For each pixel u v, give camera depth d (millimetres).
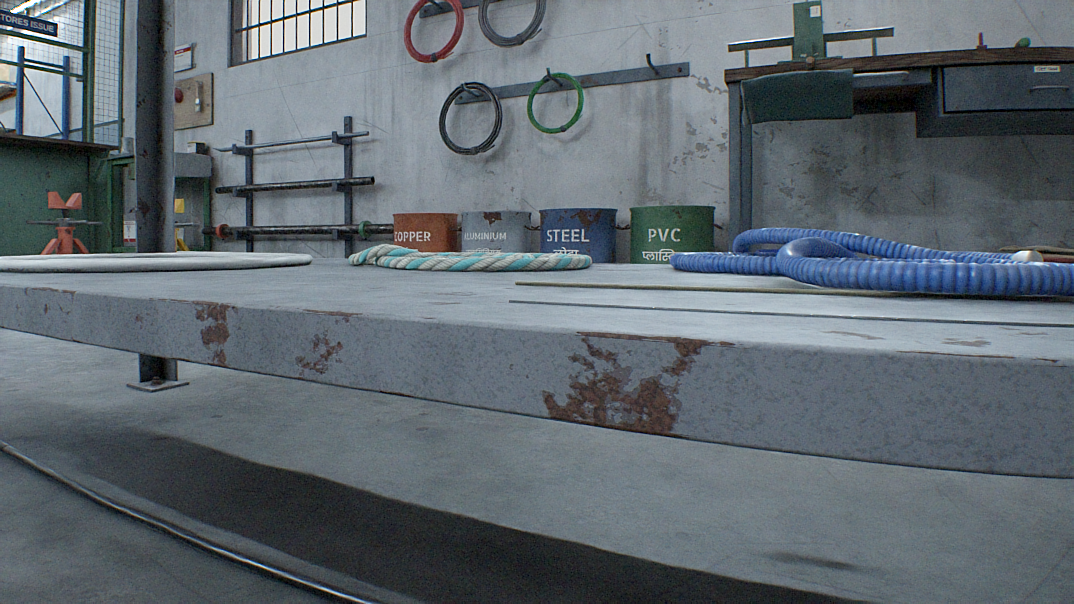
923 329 180
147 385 1123
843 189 2421
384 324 231
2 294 394
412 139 3507
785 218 2543
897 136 2306
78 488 634
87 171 4746
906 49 2270
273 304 267
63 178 4583
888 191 2333
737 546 527
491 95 3124
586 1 2958
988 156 2135
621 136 2896
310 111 3901
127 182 4954
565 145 3040
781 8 2511
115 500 630
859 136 2381
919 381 145
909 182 2291
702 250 2453
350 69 3723
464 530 575
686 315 225
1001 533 498
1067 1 1923
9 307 389
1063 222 1997
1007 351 139
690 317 219
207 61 4401
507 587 476
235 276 474
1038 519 510
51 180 4505
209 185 4424
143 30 1130
